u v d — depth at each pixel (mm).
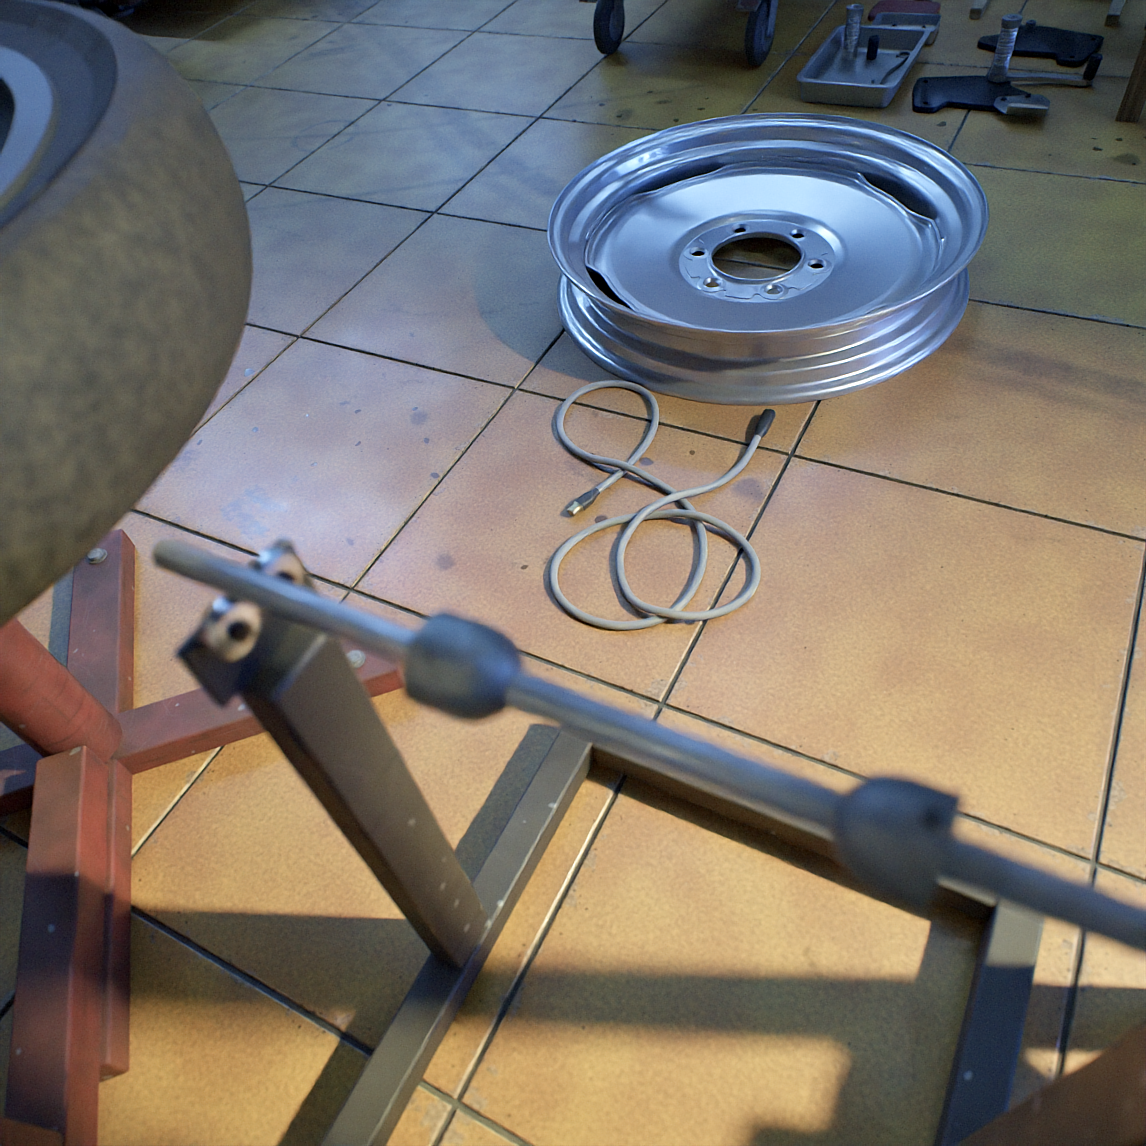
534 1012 614
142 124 393
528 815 667
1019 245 1132
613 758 696
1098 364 973
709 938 633
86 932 628
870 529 858
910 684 745
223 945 668
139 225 364
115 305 349
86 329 337
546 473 958
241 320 448
